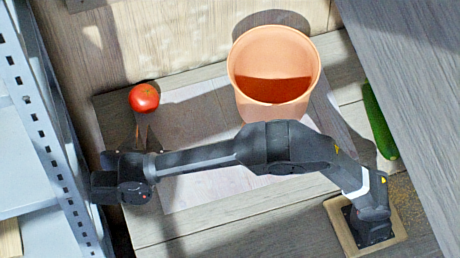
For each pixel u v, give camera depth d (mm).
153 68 2120
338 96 2129
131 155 1751
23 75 1220
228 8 2002
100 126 2105
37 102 1286
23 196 1561
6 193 1563
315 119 2100
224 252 1978
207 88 2137
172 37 2034
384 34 268
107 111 2120
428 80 244
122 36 1974
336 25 2197
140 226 2005
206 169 1707
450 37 221
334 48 2181
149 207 2023
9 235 1879
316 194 2030
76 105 2159
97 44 1972
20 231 1897
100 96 2137
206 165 1692
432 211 271
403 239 1972
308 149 1662
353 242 1967
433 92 243
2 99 1260
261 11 2051
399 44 258
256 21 2079
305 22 2145
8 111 1627
